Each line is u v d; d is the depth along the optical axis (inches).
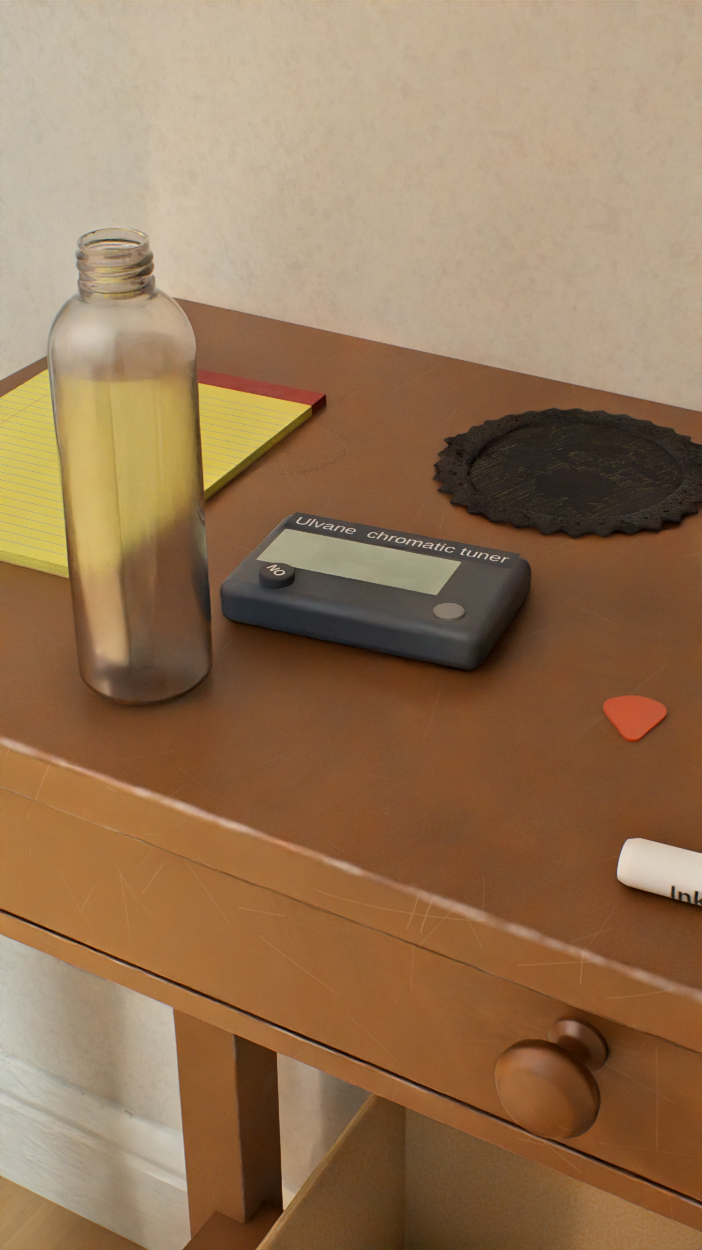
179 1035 43.66
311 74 34.61
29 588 27.13
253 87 35.41
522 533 28.49
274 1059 44.82
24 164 39.24
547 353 34.69
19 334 41.57
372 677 24.96
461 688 24.71
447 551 26.59
